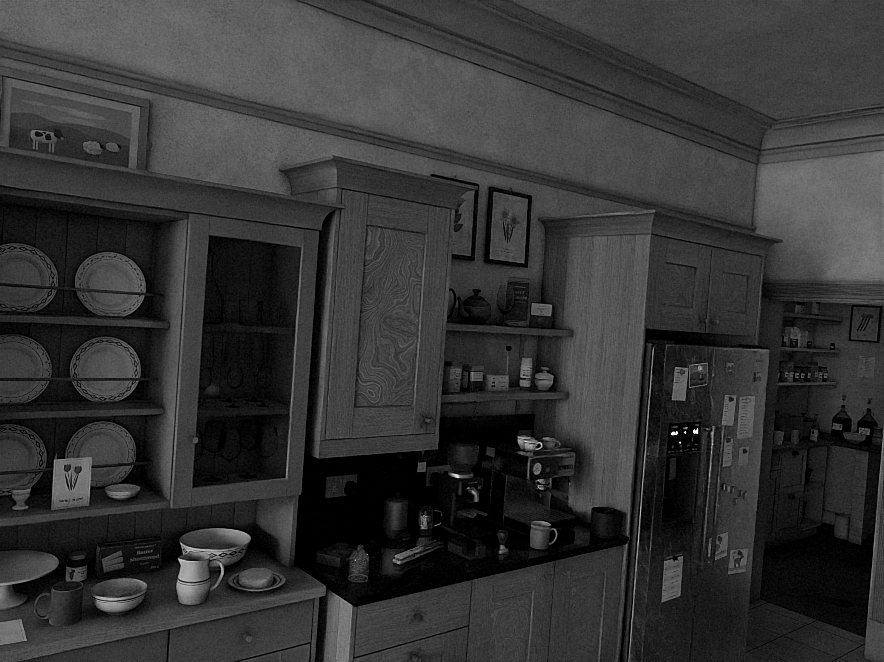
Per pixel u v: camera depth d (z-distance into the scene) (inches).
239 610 89.77
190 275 90.73
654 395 128.28
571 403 140.47
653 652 130.03
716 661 143.66
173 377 92.49
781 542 257.24
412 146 124.77
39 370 90.91
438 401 115.60
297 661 96.34
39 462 91.34
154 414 93.80
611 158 158.84
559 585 119.62
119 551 95.26
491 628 110.94
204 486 93.65
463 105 132.31
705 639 140.62
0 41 86.61
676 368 129.01
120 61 95.97
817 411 296.93
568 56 144.88
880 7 117.51
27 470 87.99
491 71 135.96
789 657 167.77
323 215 101.13
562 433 141.90
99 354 95.89
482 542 119.88
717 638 143.36
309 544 112.75
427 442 114.73
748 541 148.57
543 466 126.26
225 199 92.30
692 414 133.08
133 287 97.37
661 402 127.13
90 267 94.14
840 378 290.62
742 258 147.80
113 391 96.02
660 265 130.73
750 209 195.73
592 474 135.85
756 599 202.05
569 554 119.77
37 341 91.54
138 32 97.14
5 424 89.50
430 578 102.14
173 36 99.97
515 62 138.09
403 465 127.91
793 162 189.06
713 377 136.77
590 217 136.16
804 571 229.99
